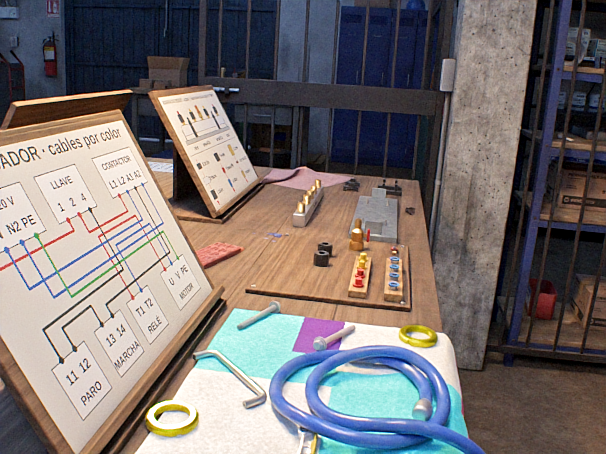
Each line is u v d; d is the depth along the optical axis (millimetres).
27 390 497
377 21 6377
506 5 1933
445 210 2154
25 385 498
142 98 5096
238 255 1169
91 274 651
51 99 1034
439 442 599
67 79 7725
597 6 2333
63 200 658
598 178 2234
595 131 2022
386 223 1397
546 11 4233
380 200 1657
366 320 907
